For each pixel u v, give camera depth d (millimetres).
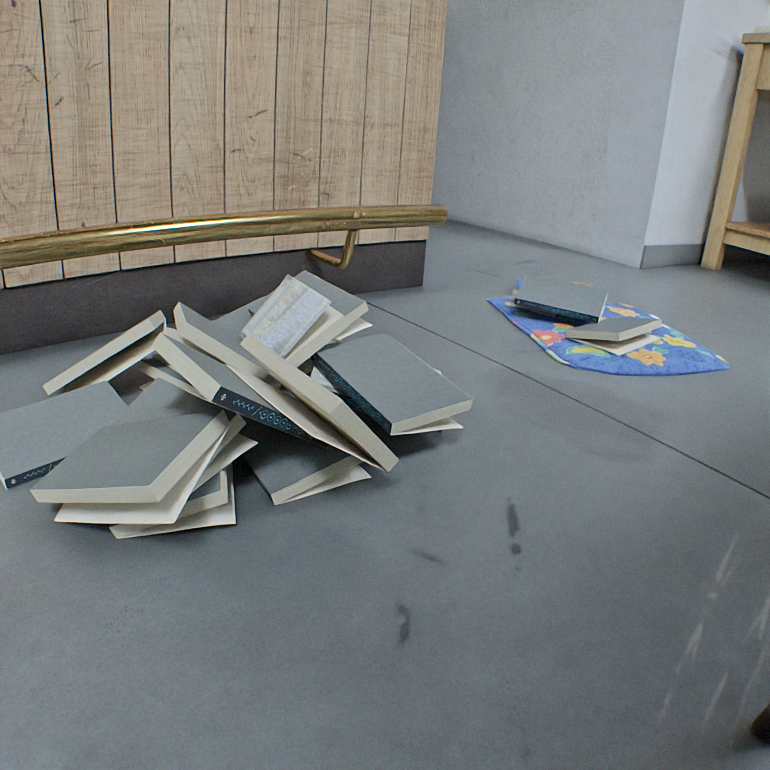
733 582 447
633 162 1659
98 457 465
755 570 460
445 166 2349
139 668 344
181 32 761
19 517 468
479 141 2159
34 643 347
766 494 576
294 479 528
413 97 1060
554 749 309
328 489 552
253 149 920
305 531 492
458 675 361
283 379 506
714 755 299
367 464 597
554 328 1037
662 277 1656
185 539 468
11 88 657
